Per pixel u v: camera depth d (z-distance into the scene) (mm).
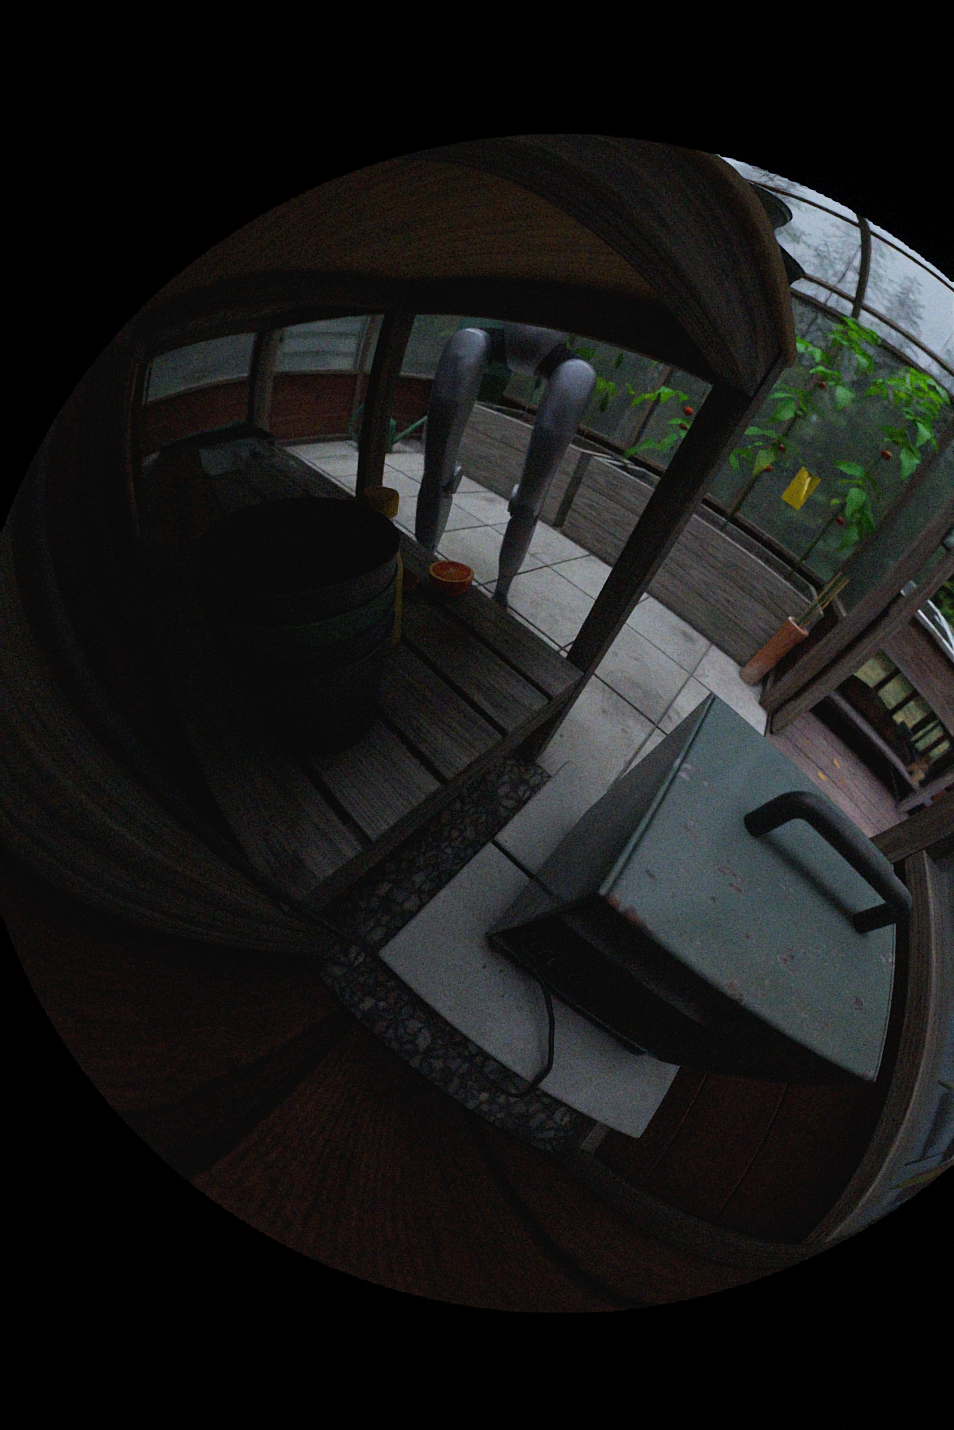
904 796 1535
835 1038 116
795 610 1248
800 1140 141
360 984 393
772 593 1271
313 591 160
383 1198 61
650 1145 257
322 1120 104
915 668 1077
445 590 495
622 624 490
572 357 498
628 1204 160
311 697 218
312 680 205
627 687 1050
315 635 183
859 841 150
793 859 187
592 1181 222
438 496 713
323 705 238
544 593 1215
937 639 955
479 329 445
